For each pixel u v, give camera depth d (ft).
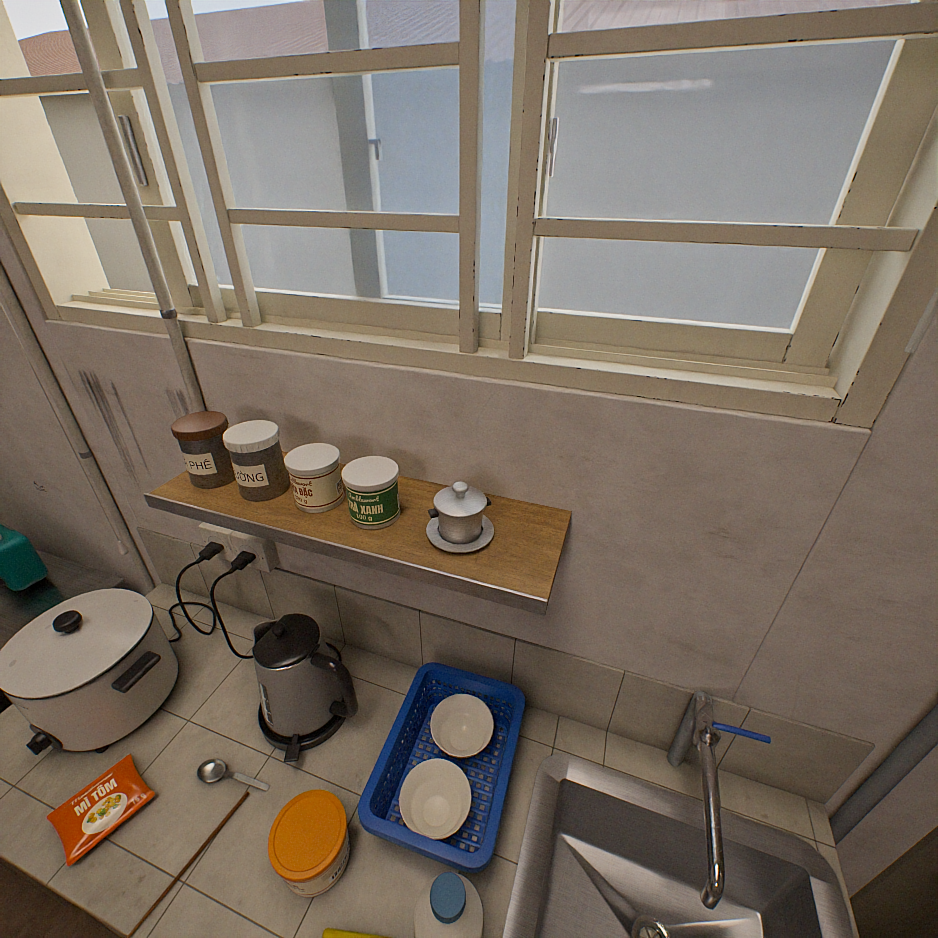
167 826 2.605
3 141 2.546
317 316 2.473
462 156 1.755
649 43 1.436
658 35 1.421
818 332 1.838
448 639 3.148
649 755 2.936
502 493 2.420
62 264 2.909
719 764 2.847
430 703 3.182
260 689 2.820
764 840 2.556
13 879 4.584
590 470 2.180
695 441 1.946
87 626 2.888
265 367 2.542
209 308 2.525
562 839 3.041
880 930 3.099
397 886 2.389
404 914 2.299
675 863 2.816
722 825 2.615
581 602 2.609
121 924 2.264
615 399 1.974
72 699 2.659
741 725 2.623
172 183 2.226
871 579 1.982
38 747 2.805
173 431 2.320
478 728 3.002
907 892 2.824
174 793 2.745
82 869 2.443
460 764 2.875
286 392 2.580
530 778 2.821
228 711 3.166
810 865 2.464
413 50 1.649
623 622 2.576
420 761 2.889
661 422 1.955
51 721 2.705
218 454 2.415
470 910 1.827
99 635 2.851
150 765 2.874
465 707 3.065
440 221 1.904
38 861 2.470
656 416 1.949
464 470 2.429
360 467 2.179
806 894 2.412
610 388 1.990
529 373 2.080
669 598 2.390
